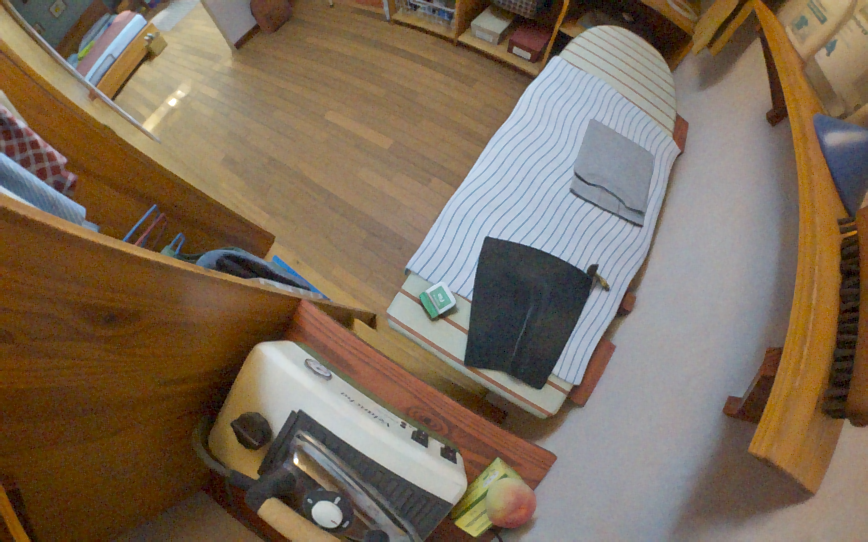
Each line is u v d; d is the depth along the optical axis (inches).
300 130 62.40
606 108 24.92
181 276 10.01
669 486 9.64
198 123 63.87
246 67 66.90
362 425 15.26
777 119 10.87
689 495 8.19
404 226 58.44
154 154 26.80
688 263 18.38
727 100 18.91
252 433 13.90
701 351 13.10
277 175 60.51
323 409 15.35
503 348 21.18
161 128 64.33
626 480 12.60
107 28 54.24
